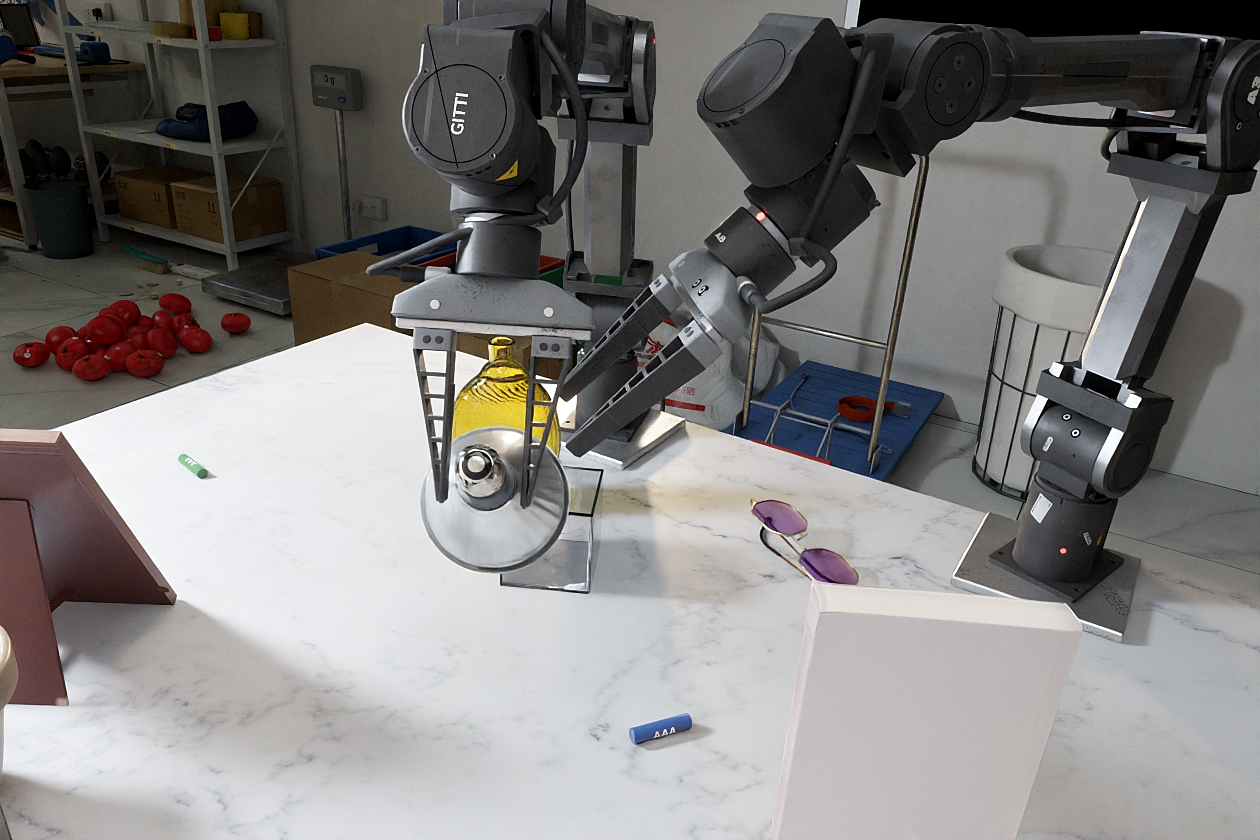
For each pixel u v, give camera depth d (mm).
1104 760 635
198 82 4217
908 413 2755
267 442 986
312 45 3807
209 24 3726
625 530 867
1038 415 784
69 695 638
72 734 606
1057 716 672
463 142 458
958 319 2892
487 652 701
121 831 542
